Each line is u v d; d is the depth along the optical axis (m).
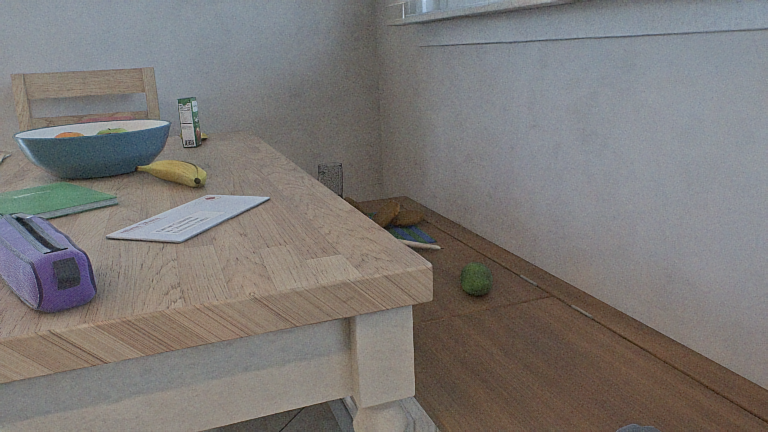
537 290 1.303
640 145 1.086
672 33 0.972
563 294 1.277
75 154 1.096
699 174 0.974
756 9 0.832
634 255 1.136
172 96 2.081
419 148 2.031
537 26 1.305
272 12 2.130
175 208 0.877
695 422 0.835
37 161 1.121
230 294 0.562
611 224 1.185
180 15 2.032
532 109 1.387
